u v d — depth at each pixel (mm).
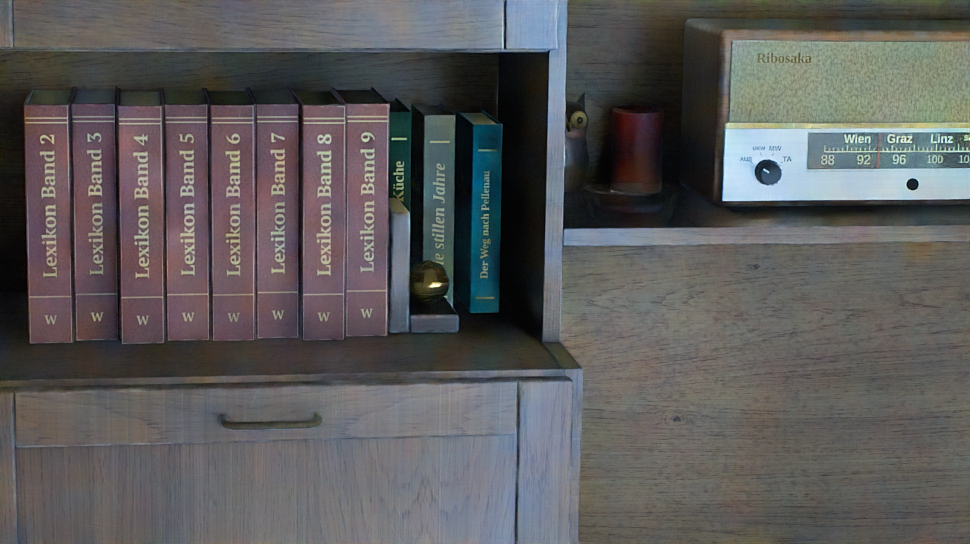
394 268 2285
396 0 2161
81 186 2211
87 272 2228
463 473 2140
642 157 2491
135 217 2206
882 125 2358
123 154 2192
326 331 2261
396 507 2136
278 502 2116
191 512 2105
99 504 2089
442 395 2117
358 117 2240
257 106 2220
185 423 2082
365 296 2276
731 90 2328
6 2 2103
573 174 2497
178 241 2229
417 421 2118
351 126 2240
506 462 2145
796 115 2344
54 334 2225
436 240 2396
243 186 2224
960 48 2359
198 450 2094
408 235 2282
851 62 2343
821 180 2361
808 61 2335
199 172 2219
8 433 2058
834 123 2350
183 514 2104
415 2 2164
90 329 2240
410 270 2504
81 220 2218
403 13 2164
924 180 2379
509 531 2158
